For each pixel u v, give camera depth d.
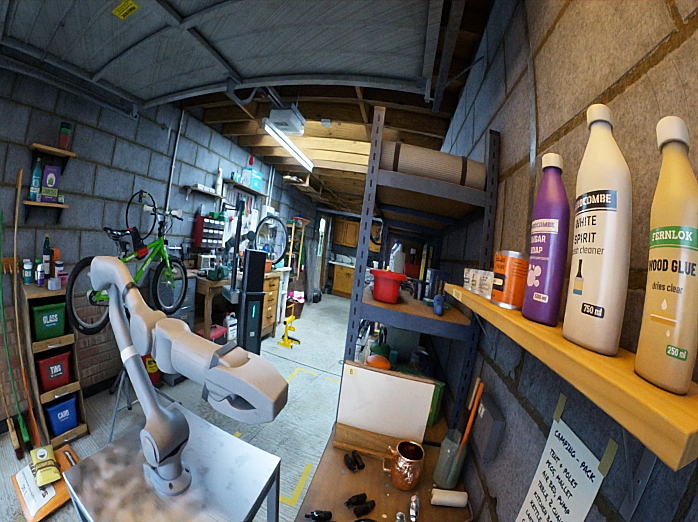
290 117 1.891
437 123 2.144
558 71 0.367
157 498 0.362
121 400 1.609
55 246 1.065
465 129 1.314
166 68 1.143
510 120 0.659
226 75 1.216
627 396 0.085
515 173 0.621
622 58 0.174
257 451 0.623
